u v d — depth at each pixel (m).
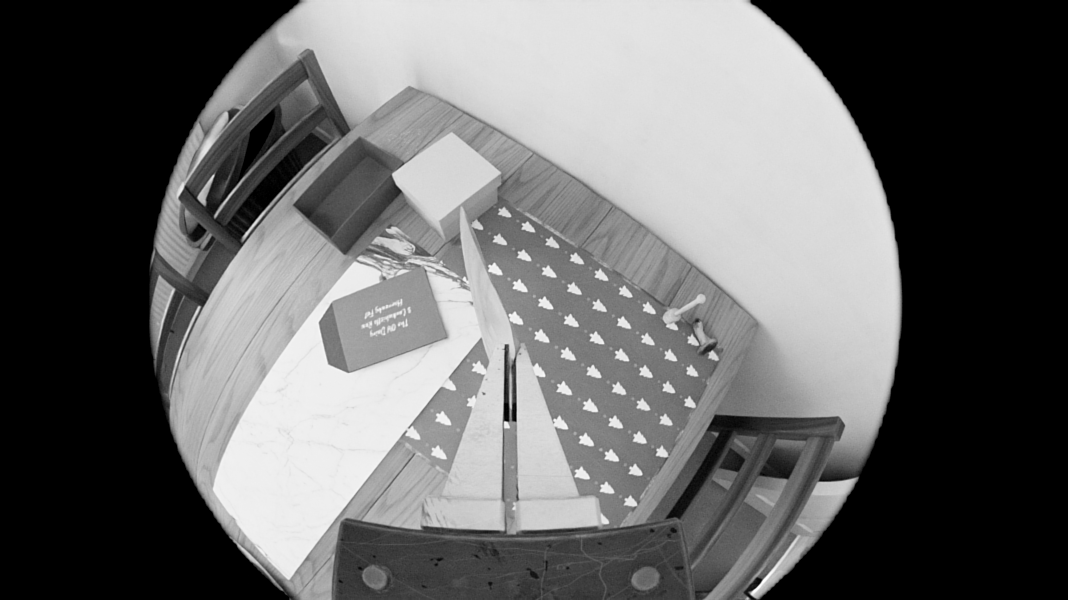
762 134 0.312
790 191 0.341
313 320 0.505
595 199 0.597
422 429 0.478
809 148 0.271
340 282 0.525
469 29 0.450
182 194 0.385
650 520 1.123
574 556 0.063
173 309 0.488
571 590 0.056
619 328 0.537
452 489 0.096
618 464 0.481
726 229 0.480
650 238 0.584
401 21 0.498
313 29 0.638
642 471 0.480
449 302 0.529
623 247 0.575
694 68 0.306
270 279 0.519
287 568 0.370
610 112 0.452
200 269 1.252
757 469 0.471
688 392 0.517
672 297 0.558
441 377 0.498
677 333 0.542
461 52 0.511
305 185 0.572
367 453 0.459
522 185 0.594
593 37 0.354
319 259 0.535
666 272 0.569
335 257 0.538
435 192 0.488
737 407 0.928
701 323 0.531
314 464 0.444
